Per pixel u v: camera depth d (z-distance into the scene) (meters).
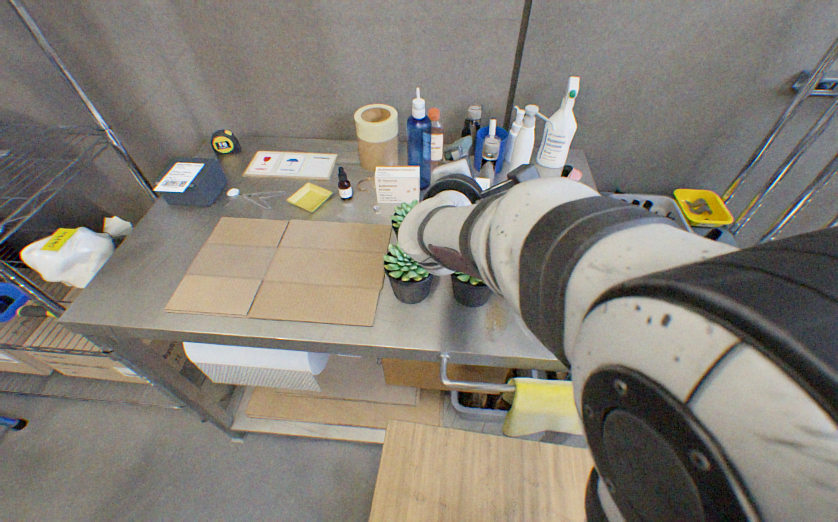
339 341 0.725
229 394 1.567
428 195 0.414
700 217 1.133
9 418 1.464
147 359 0.945
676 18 0.874
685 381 0.060
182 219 0.957
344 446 1.430
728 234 1.089
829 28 0.861
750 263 0.068
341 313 0.758
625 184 1.232
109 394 1.574
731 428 0.054
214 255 0.865
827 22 0.853
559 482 0.572
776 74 0.944
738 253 0.077
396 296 0.783
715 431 0.056
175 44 1.022
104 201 1.519
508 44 0.947
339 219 0.949
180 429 1.478
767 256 0.070
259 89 1.098
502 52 0.963
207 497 1.327
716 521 0.057
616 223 0.107
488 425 1.341
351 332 0.738
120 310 0.779
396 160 1.090
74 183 1.458
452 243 0.212
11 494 1.341
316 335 0.734
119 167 1.375
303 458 1.405
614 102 1.033
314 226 0.923
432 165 1.094
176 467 1.391
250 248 0.878
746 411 0.052
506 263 0.142
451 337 0.728
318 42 0.985
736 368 0.053
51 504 1.320
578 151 1.130
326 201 0.995
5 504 1.322
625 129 1.089
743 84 0.968
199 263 0.850
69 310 0.780
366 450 1.420
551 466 0.586
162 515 1.294
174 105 1.163
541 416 0.707
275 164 1.090
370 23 0.940
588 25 0.900
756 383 0.051
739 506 0.052
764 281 0.061
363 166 1.085
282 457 1.408
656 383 0.065
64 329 1.332
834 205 1.220
